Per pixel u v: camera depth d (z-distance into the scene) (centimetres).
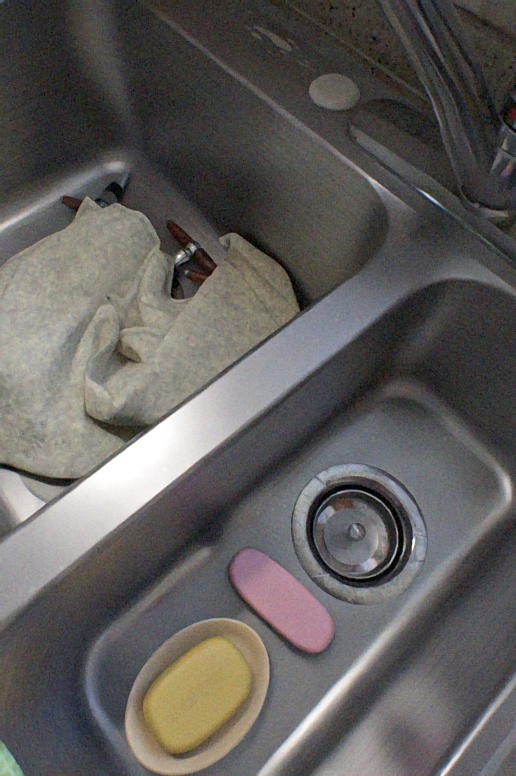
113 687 35.1
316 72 41.5
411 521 40.9
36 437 43.1
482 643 27.9
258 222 50.5
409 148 36.4
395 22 24.0
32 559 24.5
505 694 23.0
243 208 51.1
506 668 23.9
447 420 44.5
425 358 42.0
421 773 22.2
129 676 35.4
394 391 45.6
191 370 45.3
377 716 30.7
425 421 44.7
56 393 44.1
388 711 30.1
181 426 27.8
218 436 27.7
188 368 45.1
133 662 35.8
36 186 57.9
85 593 28.3
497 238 33.6
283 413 30.7
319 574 38.8
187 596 37.8
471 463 43.3
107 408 42.2
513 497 41.6
